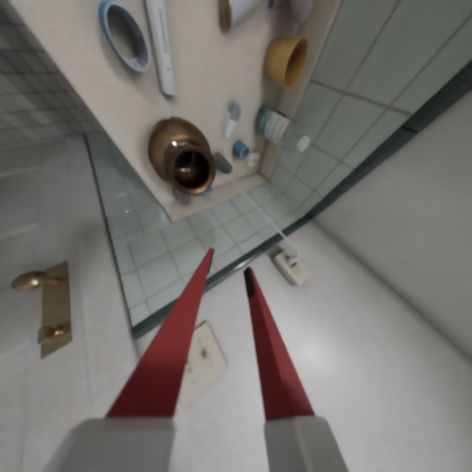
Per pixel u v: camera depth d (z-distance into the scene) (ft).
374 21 0.689
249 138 1.427
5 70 1.506
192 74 0.799
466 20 0.531
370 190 1.057
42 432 0.704
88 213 1.371
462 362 1.026
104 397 0.743
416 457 0.767
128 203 1.529
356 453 0.756
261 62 0.950
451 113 0.653
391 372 0.959
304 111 1.149
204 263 0.269
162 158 0.809
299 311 1.118
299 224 1.566
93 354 0.829
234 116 1.078
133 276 1.120
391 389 0.911
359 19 0.722
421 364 0.999
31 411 0.736
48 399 0.763
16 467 0.666
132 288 1.072
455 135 0.671
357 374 0.937
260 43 0.865
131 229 1.354
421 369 0.983
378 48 0.717
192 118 0.979
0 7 1.281
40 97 1.747
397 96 0.742
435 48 0.601
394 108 0.769
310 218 1.644
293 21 0.873
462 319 0.976
